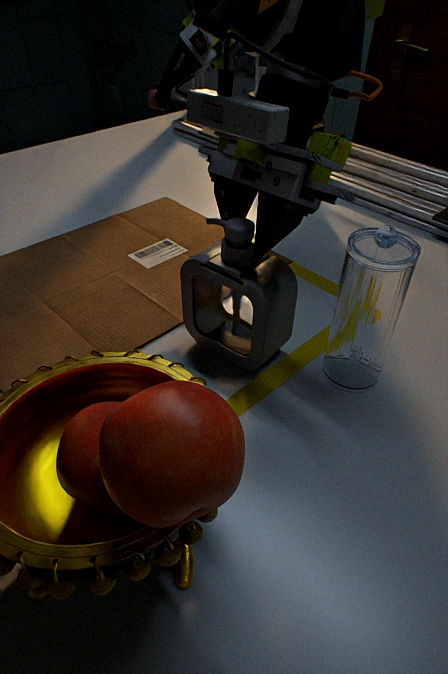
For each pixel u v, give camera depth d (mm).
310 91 399
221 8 348
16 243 722
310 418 473
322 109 407
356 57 385
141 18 2239
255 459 435
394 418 475
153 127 1156
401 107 1566
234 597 345
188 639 324
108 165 966
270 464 431
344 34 386
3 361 521
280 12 362
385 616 337
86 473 307
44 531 340
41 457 382
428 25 1405
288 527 386
